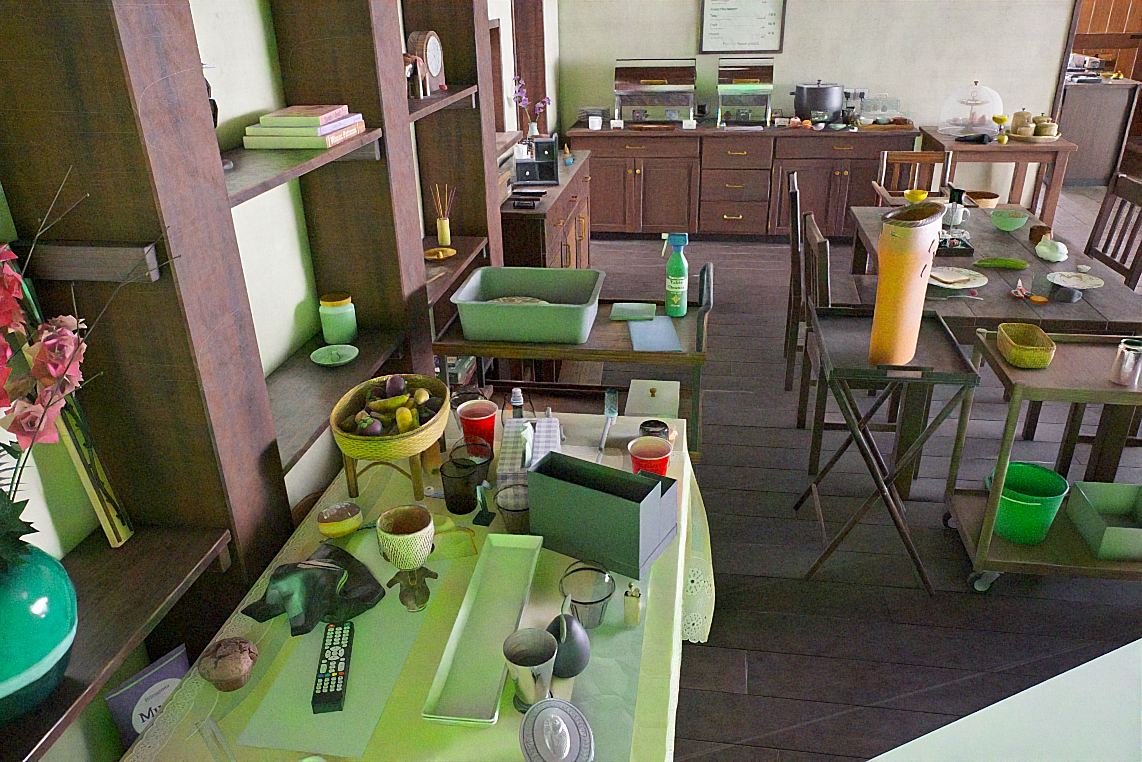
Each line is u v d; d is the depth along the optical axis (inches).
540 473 66.93
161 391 60.62
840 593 106.01
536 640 53.01
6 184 55.38
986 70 238.14
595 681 54.49
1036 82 237.58
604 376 165.35
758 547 114.86
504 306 97.52
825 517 120.93
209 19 77.64
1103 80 292.92
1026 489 109.91
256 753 50.03
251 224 86.27
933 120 245.65
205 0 76.92
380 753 49.82
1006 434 95.02
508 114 193.56
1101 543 102.29
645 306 108.28
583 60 252.93
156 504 65.26
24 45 51.19
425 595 60.29
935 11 233.82
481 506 70.16
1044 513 103.30
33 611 45.90
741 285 212.17
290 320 95.33
